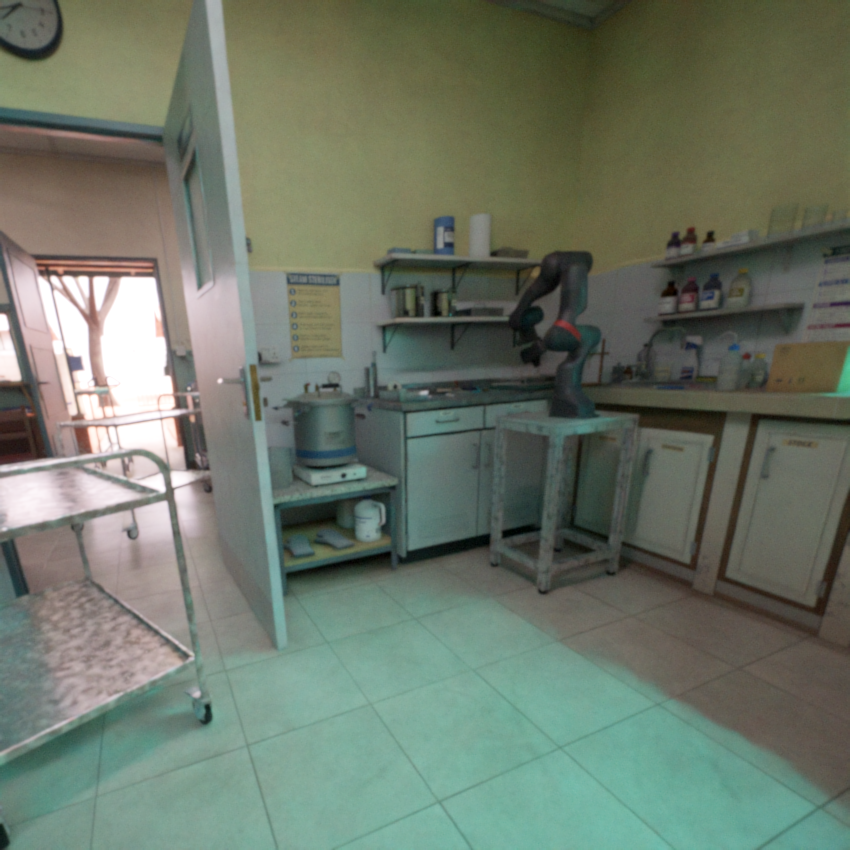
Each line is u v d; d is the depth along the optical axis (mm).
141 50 2001
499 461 2329
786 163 2070
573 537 2531
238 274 1441
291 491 2232
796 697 1498
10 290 3347
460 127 2612
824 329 2037
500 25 2546
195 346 2283
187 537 3189
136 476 5134
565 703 1517
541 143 2823
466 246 2814
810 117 1977
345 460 2322
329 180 2424
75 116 1968
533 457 2688
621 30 2607
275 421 2640
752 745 1325
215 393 2052
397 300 2563
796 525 1791
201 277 1970
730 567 2027
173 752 1400
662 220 2575
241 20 2106
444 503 2531
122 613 1720
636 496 2373
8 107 1891
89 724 1528
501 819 1149
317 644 1902
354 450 2370
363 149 2447
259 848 1109
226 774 1315
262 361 2497
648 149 2579
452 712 1503
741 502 1948
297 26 2193
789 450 1772
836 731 1358
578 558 2235
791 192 2072
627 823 1124
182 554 1304
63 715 1218
